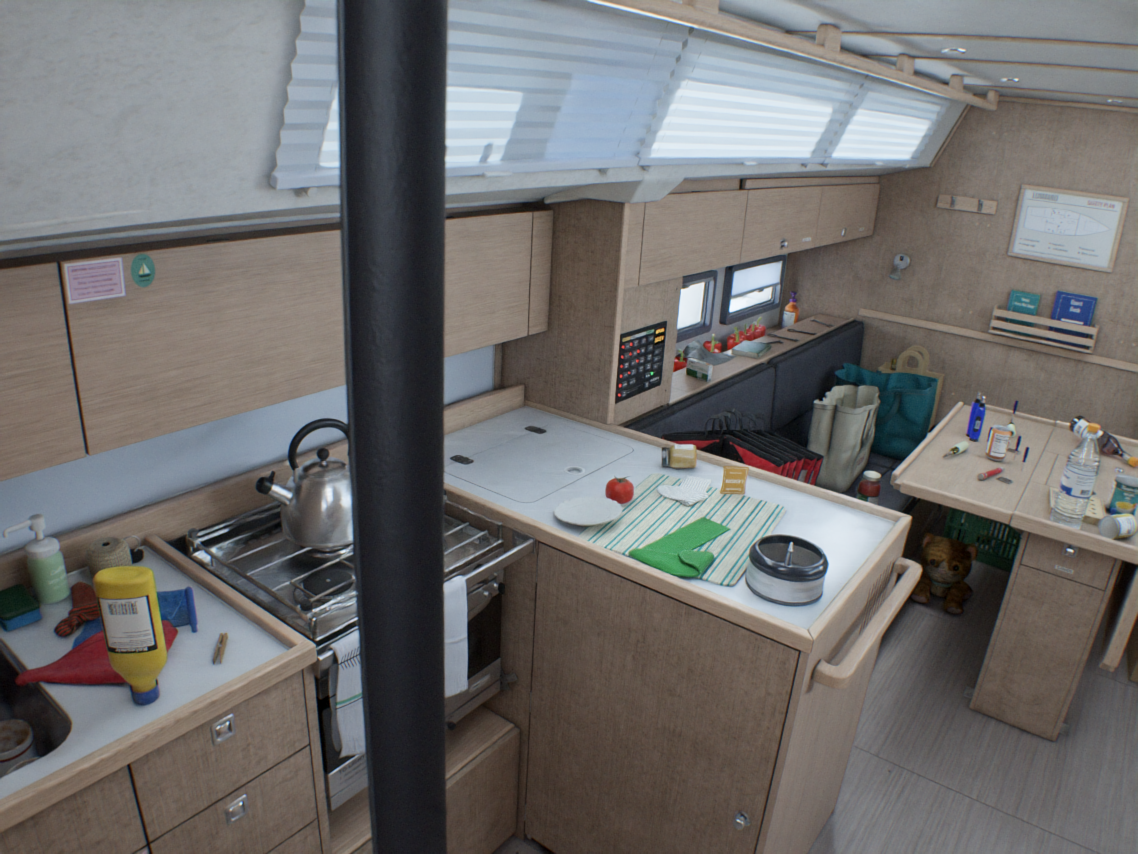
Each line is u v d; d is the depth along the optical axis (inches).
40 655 48.48
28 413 49.66
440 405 12.60
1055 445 114.47
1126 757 92.98
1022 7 51.32
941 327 147.21
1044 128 128.32
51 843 39.32
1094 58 71.02
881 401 132.68
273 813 52.02
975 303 142.71
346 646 52.63
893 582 74.01
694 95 71.99
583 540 65.19
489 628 70.49
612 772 69.38
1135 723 98.93
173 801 45.19
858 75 94.00
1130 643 113.65
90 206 39.43
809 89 87.31
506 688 74.86
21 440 49.70
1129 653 112.37
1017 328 137.01
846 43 82.62
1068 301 131.68
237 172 44.70
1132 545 83.63
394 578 13.08
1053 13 51.86
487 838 75.74
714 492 76.28
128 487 63.80
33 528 52.05
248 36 39.85
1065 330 133.12
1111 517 86.19
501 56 52.56
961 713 100.89
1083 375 134.41
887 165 124.02
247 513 73.88
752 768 59.84
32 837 38.37
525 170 61.16
